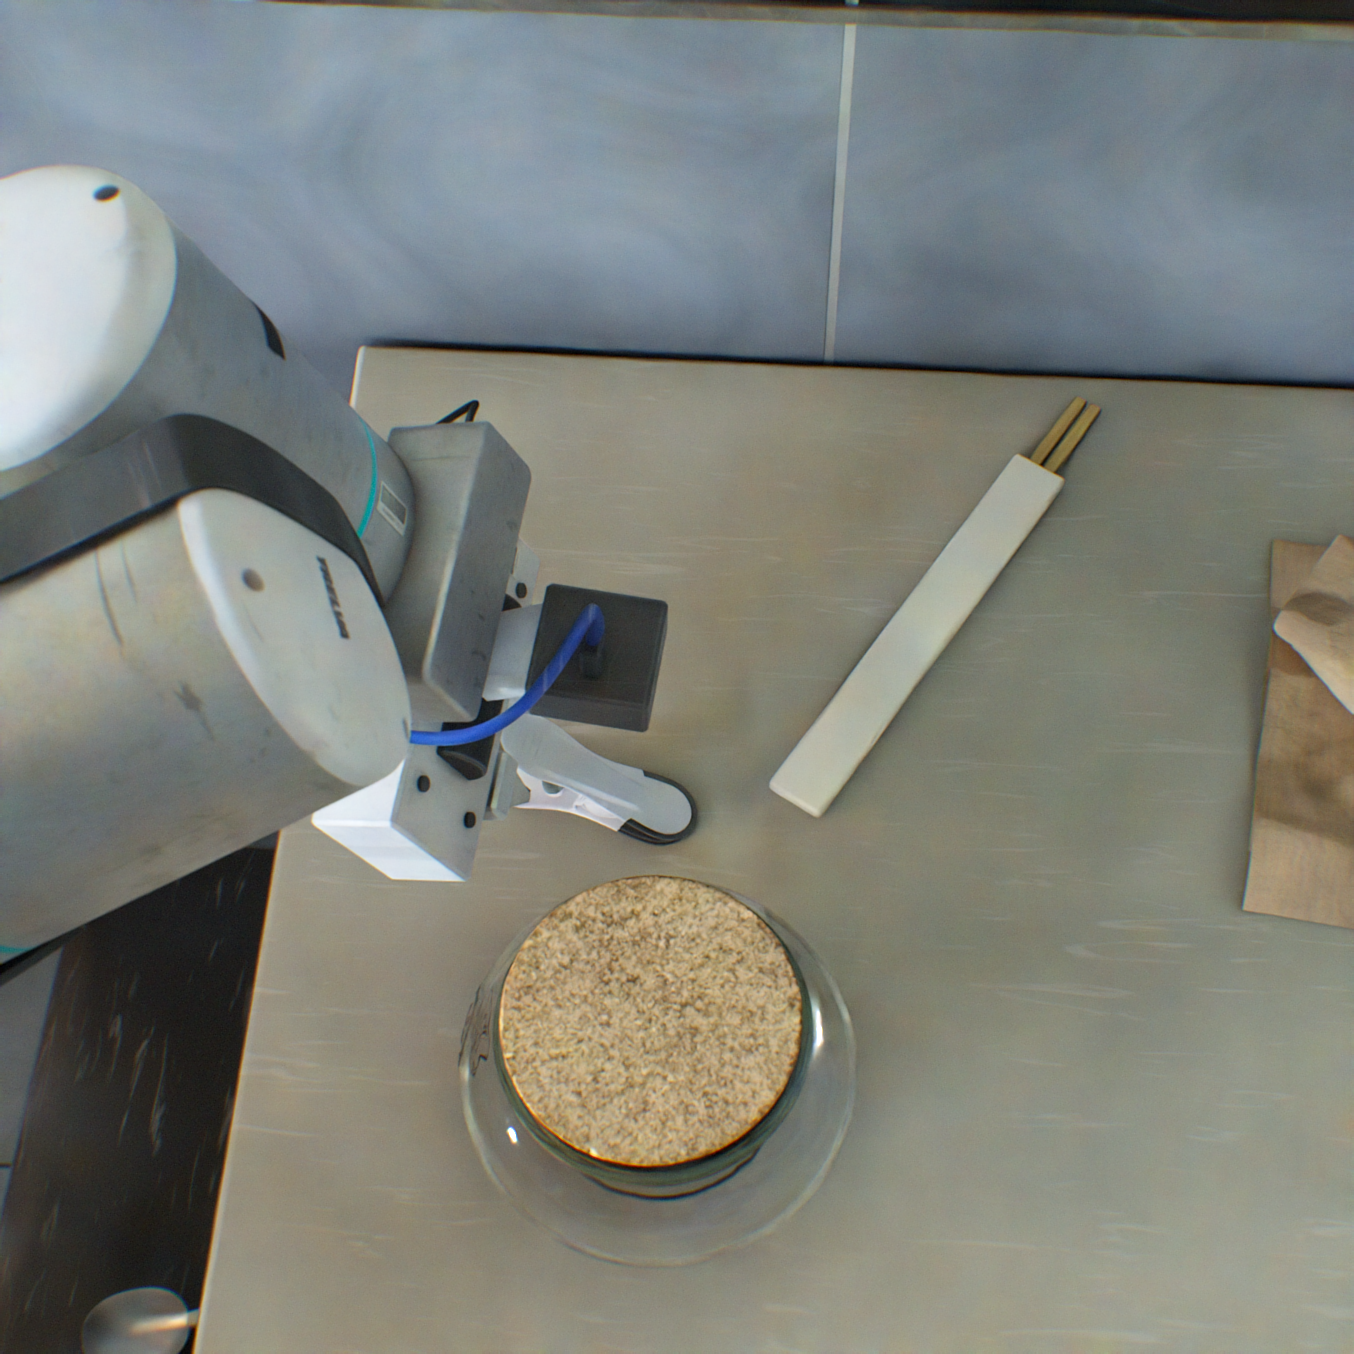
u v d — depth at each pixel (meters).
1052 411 0.924
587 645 0.691
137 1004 1.112
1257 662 0.871
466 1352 0.761
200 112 0.814
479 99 0.796
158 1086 1.092
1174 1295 0.765
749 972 0.697
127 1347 1.032
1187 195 0.820
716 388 0.933
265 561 0.526
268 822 0.548
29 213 0.570
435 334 0.945
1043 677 0.870
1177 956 0.818
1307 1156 0.785
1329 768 0.847
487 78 0.785
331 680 0.531
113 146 0.837
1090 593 0.886
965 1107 0.795
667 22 0.751
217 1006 1.109
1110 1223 0.776
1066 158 0.804
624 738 0.862
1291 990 0.812
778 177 0.826
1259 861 0.825
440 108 0.802
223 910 1.133
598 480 0.914
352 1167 0.790
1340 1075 0.797
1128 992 0.813
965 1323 0.762
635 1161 0.672
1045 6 0.731
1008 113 0.783
